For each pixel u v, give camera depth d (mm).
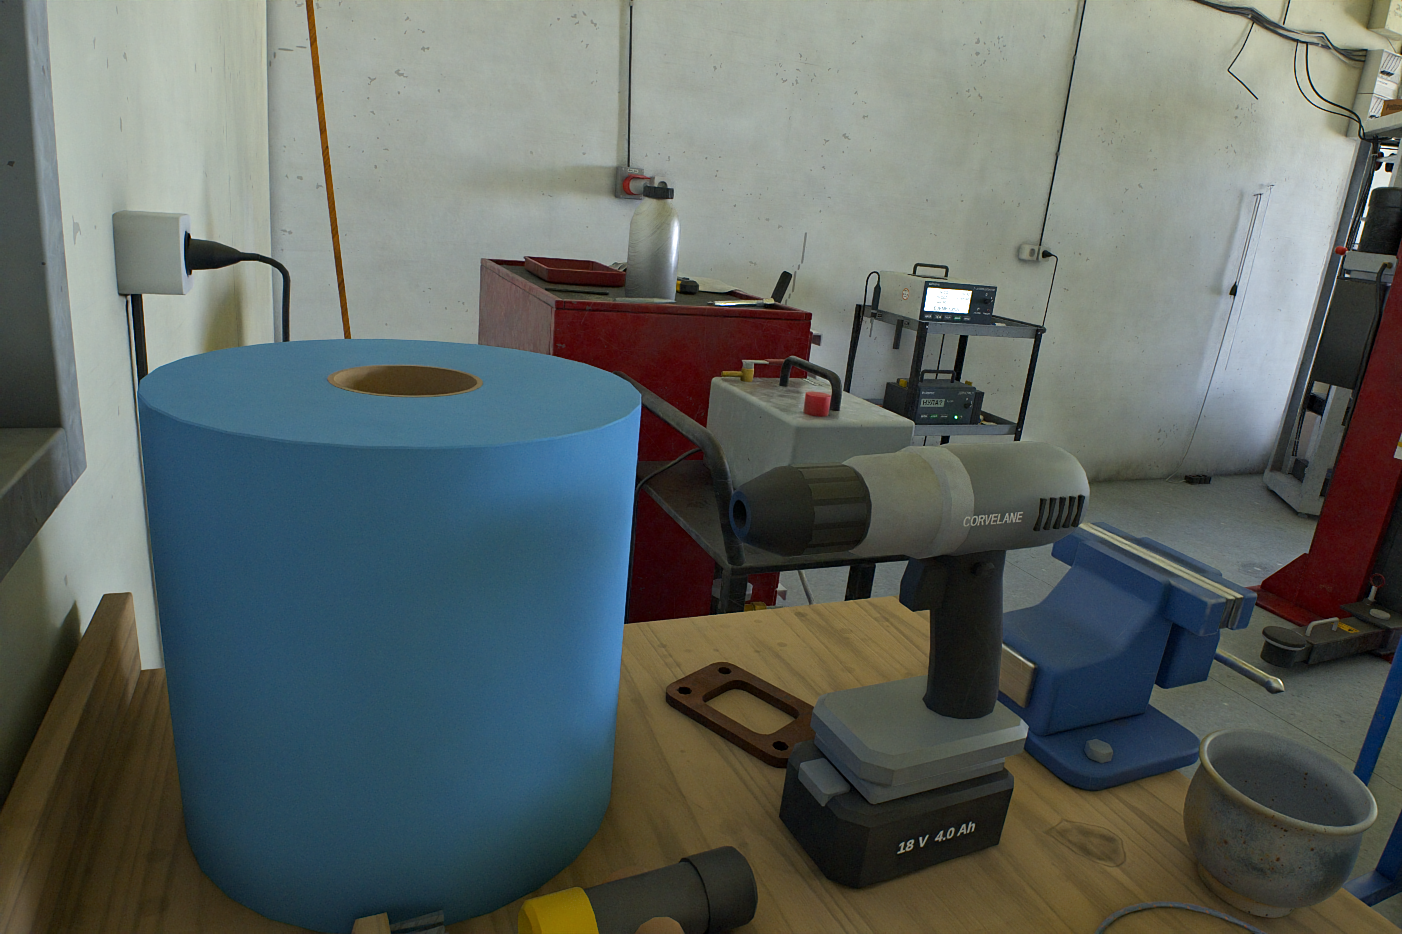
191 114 1084
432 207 2908
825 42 3260
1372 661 2764
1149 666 608
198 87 1144
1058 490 435
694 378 1398
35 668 464
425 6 2706
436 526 341
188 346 1047
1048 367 4221
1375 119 4113
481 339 1871
